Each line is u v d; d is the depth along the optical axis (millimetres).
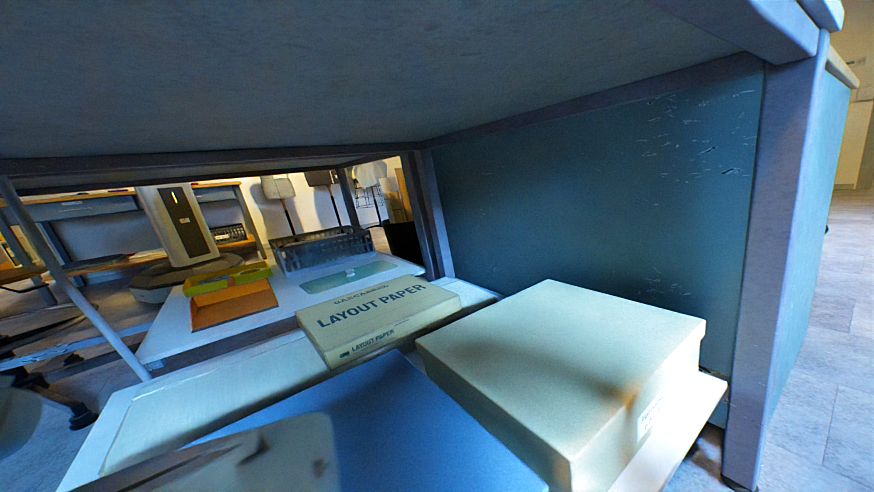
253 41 199
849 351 781
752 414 445
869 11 2429
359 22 190
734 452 481
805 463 530
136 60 207
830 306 987
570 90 450
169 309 1019
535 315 512
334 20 184
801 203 353
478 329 487
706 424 623
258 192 2959
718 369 521
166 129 413
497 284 935
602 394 328
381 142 841
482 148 800
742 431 463
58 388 1010
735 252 453
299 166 1441
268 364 544
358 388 380
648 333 427
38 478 672
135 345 1096
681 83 395
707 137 436
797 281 565
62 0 141
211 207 2764
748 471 474
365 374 406
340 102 374
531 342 437
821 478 504
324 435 58
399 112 471
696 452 569
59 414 879
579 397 327
